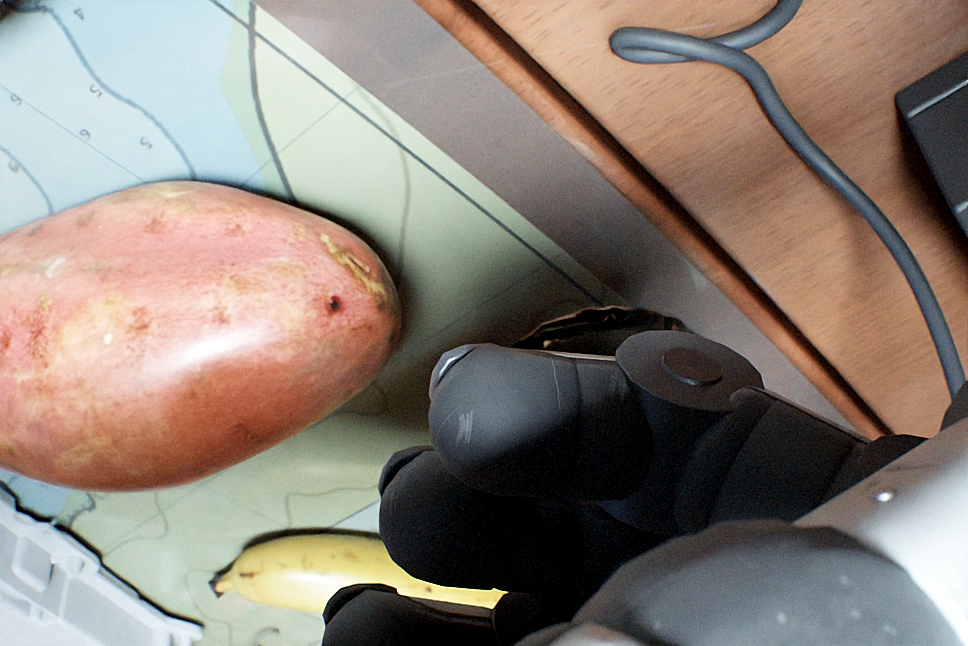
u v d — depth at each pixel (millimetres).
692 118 305
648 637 62
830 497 123
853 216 338
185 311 255
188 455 268
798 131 299
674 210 340
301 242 273
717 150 315
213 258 265
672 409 131
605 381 134
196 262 264
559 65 289
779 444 127
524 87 295
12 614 451
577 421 132
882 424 447
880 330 383
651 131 309
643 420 133
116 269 263
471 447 132
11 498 434
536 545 149
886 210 336
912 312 376
